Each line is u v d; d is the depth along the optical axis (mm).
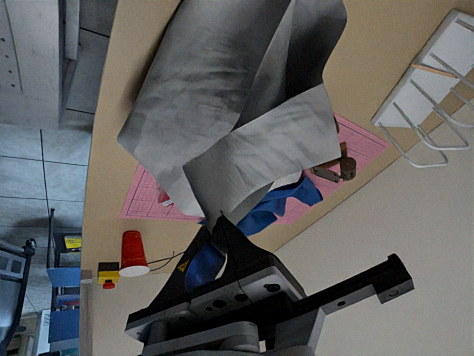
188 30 257
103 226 597
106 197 508
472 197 574
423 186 680
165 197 309
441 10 351
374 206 806
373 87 461
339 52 375
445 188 630
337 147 186
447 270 603
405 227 713
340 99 466
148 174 486
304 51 304
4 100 519
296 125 188
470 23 367
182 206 292
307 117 184
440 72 433
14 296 1518
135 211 579
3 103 523
